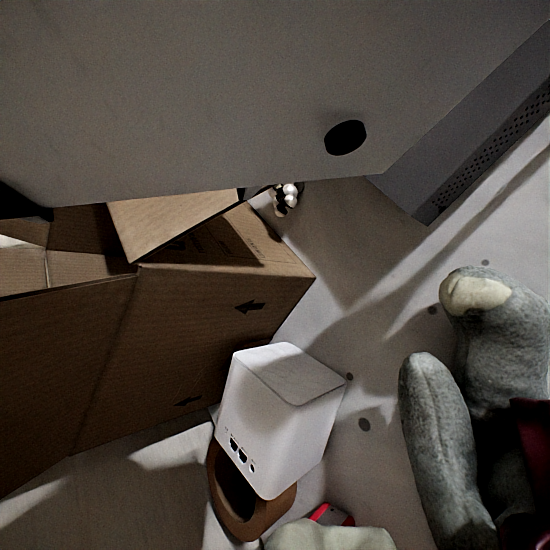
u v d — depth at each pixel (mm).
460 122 179
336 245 291
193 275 197
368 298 264
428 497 152
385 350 250
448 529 135
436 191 188
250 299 259
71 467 320
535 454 128
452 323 189
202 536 334
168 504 340
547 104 175
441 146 186
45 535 273
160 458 372
